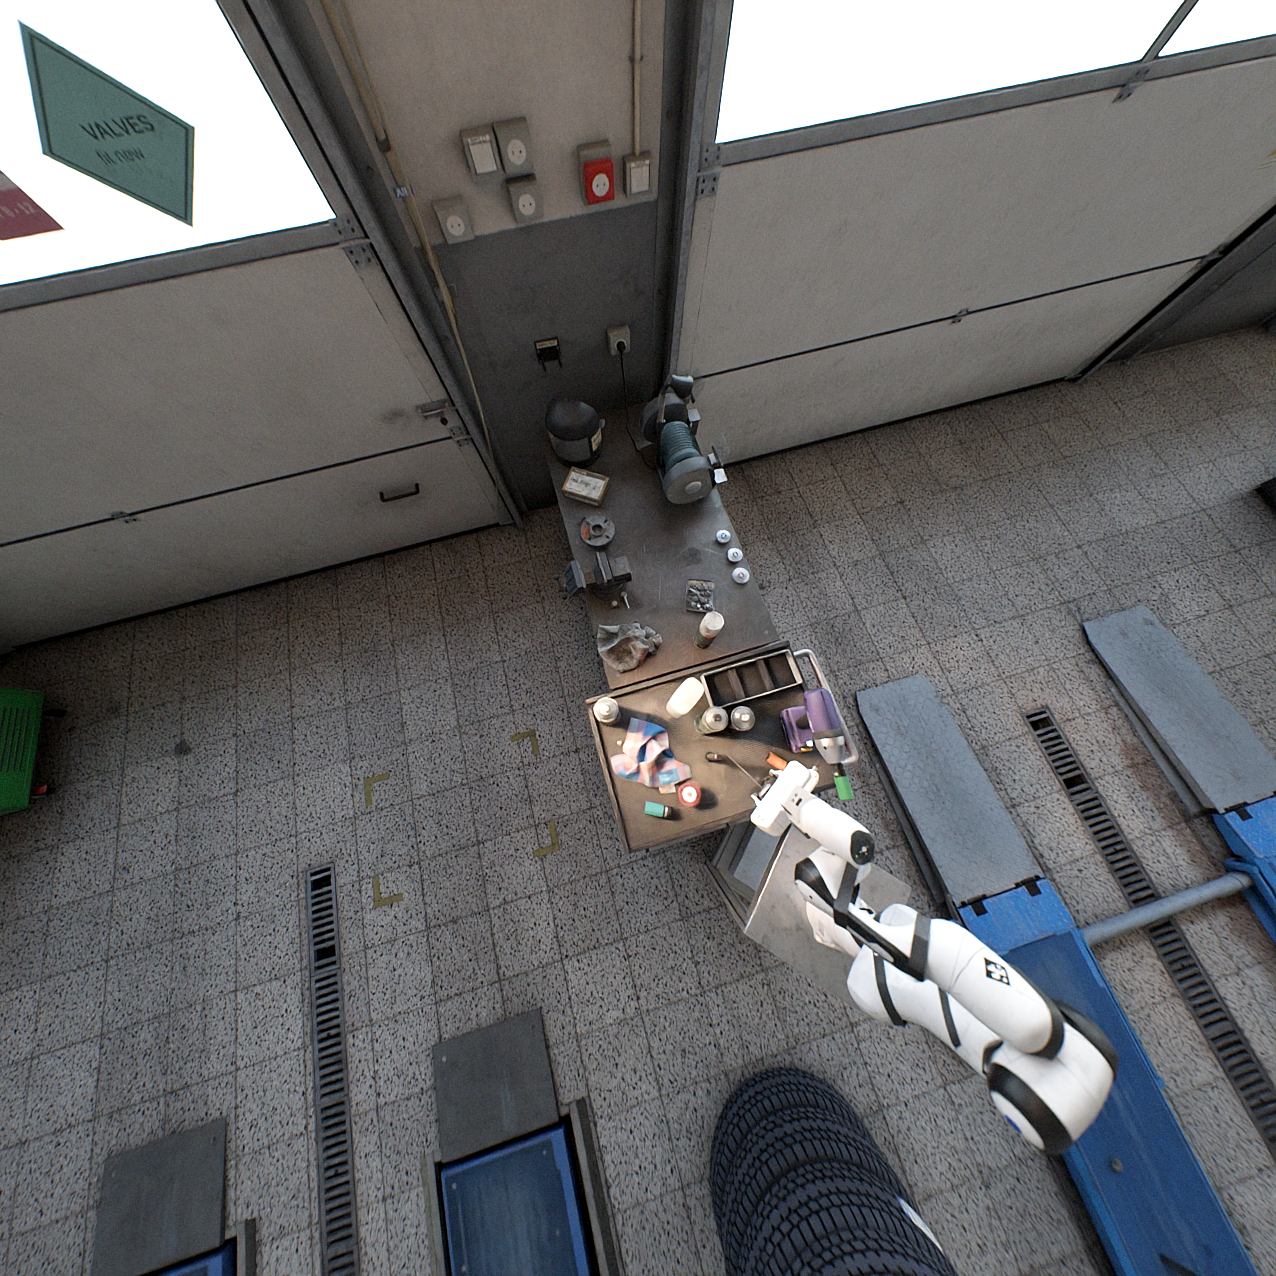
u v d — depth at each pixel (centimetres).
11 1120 182.8
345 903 206.5
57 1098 184.9
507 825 216.3
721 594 162.2
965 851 202.1
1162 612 246.7
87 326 121.6
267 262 119.9
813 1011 190.8
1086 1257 165.5
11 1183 176.5
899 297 192.7
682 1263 166.5
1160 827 211.9
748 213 143.1
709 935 200.3
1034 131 144.7
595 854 211.6
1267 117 163.4
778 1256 122.8
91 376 133.0
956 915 193.3
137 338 127.4
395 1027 191.1
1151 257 213.9
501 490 231.5
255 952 200.7
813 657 142.2
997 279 199.1
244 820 218.8
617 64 108.1
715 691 136.7
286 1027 191.6
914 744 221.1
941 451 283.8
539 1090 182.0
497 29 98.0
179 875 211.3
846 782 106.4
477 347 165.2
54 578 204.9
